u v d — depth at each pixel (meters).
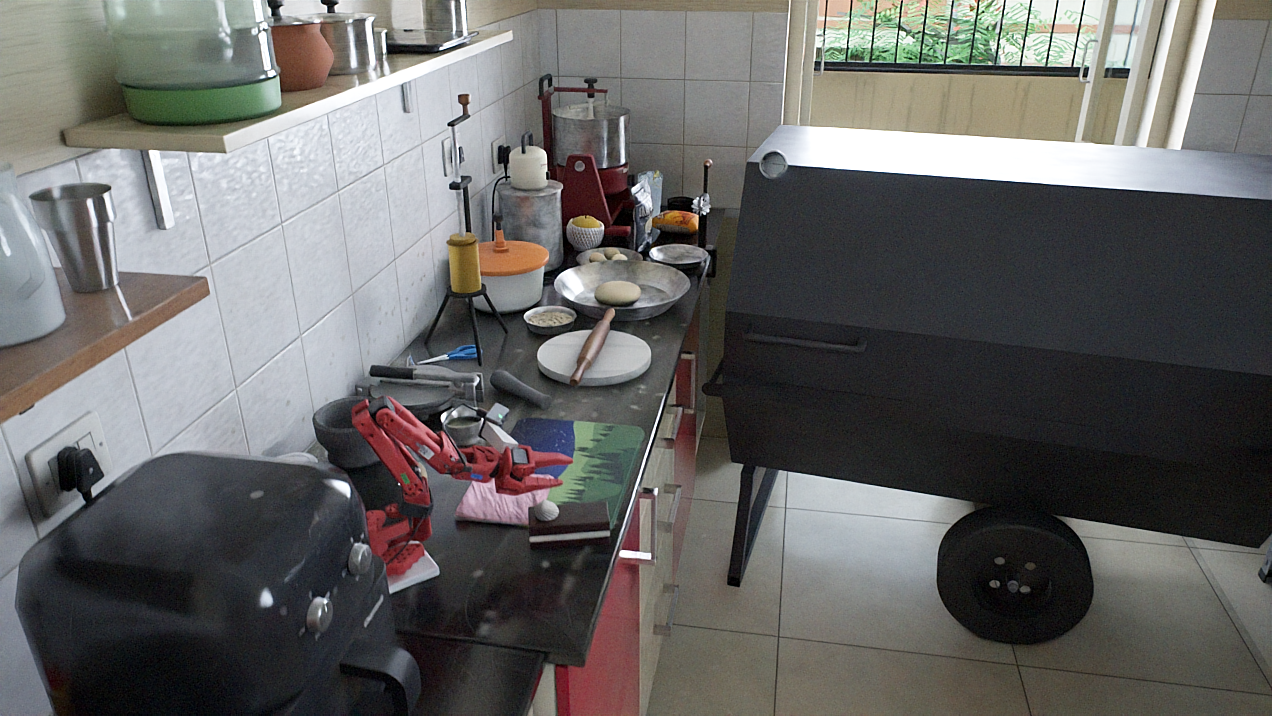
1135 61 2.876
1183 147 2.701
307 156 1.578
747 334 2.213
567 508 1.404
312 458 1.469
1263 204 1.979
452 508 1.481
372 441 1.249
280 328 1.534
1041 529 2.262
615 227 2.713
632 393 1.839
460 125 2.274
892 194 2.187
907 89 4.865
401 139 1.944
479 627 1.233
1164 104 2.780
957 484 2.420
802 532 2.862
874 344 2.191
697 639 2.438
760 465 2.620
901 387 2.215
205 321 1.335
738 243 2.276
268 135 1.102
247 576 0.854
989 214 2.125
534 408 1.783
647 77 2.880
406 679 0.984
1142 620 2.504
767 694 2.265
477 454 1.342
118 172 1.143
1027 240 2.099
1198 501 2.192
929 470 2.400
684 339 2.083
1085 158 2.314
